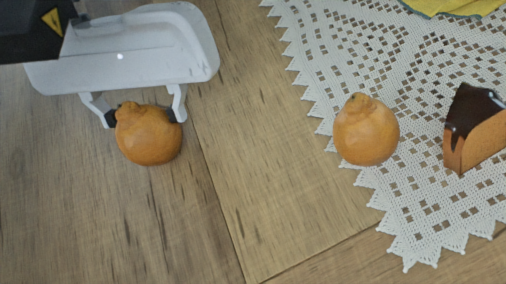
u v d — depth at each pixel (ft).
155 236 1.683
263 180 1.715
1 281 1.709
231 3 2.249
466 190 1.540
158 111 1.723
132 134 1.663
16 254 1.756
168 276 1.595
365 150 1.508
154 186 1.795
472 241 1.460
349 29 2.005
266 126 1.837
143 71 1.593
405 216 1.534
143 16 1.463
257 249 1.582
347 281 1.471
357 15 2.038
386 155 1.551
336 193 1.633
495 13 1.898
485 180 1.551
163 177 1.808
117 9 2.395
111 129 1.985
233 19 2.189
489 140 1.492
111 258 1.672
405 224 1.521
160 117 1.714
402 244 1.489
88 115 2.052
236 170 1.759
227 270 1.566
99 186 1.844
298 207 1.633
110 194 1.815
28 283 1.684
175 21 1.476
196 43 1.524
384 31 1.974
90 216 1.780
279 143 1.785
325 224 1.582
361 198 1.605
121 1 2.423
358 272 1.478
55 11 1.179
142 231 1.704
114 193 1.814
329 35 2.010
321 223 1.586
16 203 1.880
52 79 1.617
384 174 1.626
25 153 2.009
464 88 1.458
